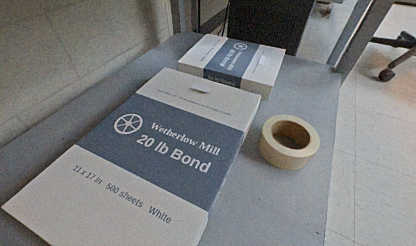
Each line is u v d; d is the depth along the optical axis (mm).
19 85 522
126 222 279
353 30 693
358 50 579
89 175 327
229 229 322
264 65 567
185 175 329
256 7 922
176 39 793
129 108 438
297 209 345
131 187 314
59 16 547
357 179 648
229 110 438
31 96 555
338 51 756
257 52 621
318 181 382
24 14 480
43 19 517
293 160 371
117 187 314
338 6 1849
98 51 689
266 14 921
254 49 634
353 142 752
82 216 283
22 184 369
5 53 475
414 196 611
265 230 322
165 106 444
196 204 297
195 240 267
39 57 539
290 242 311
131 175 328
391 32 1459
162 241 263
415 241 527
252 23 977
